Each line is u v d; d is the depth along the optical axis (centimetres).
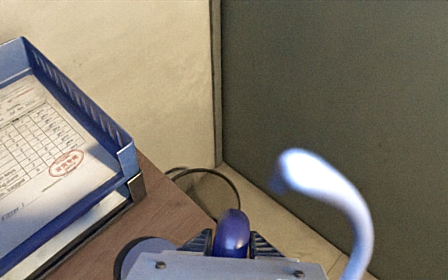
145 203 56.1
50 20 68.4
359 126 90.2
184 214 54.8
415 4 65.5
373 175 96.0
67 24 71.3
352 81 84.3
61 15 69.5
